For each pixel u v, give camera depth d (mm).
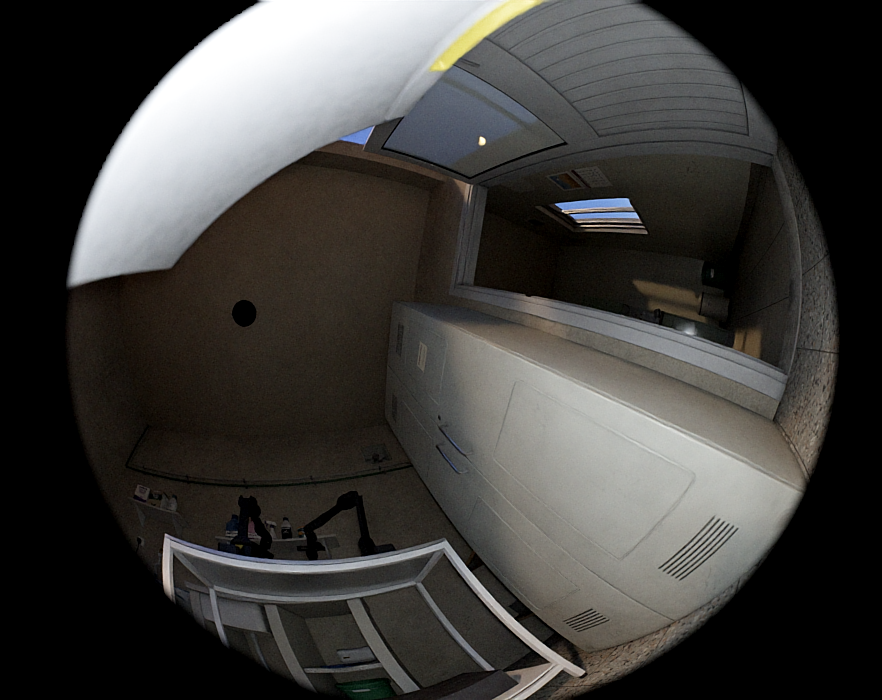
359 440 2394
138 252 68
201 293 1316
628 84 285
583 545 350
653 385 480
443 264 2005
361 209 1974
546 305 1119
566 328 1025
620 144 672
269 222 1542
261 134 115
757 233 432
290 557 835
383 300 2378
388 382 1548
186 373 1324
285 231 1656
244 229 1422
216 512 815
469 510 748
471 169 1364
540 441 516
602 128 596
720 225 876
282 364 1957
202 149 67
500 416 642
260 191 1386
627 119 466
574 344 902
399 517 1513
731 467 138
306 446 2047
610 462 356
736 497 101
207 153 76
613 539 294
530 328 1153
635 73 216
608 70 268
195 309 1306
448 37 94
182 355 1275
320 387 2237
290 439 2060
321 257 1918
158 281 951
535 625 568
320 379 2218
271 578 290
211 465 1207
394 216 2169
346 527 1284
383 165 1679
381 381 2617
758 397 267
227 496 1027
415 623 612
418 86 185
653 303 2377
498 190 1996
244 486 1207
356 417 2557
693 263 1808
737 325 930
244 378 1745
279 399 2004
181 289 1161
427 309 1261
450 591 899
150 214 59
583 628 202
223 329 1532
